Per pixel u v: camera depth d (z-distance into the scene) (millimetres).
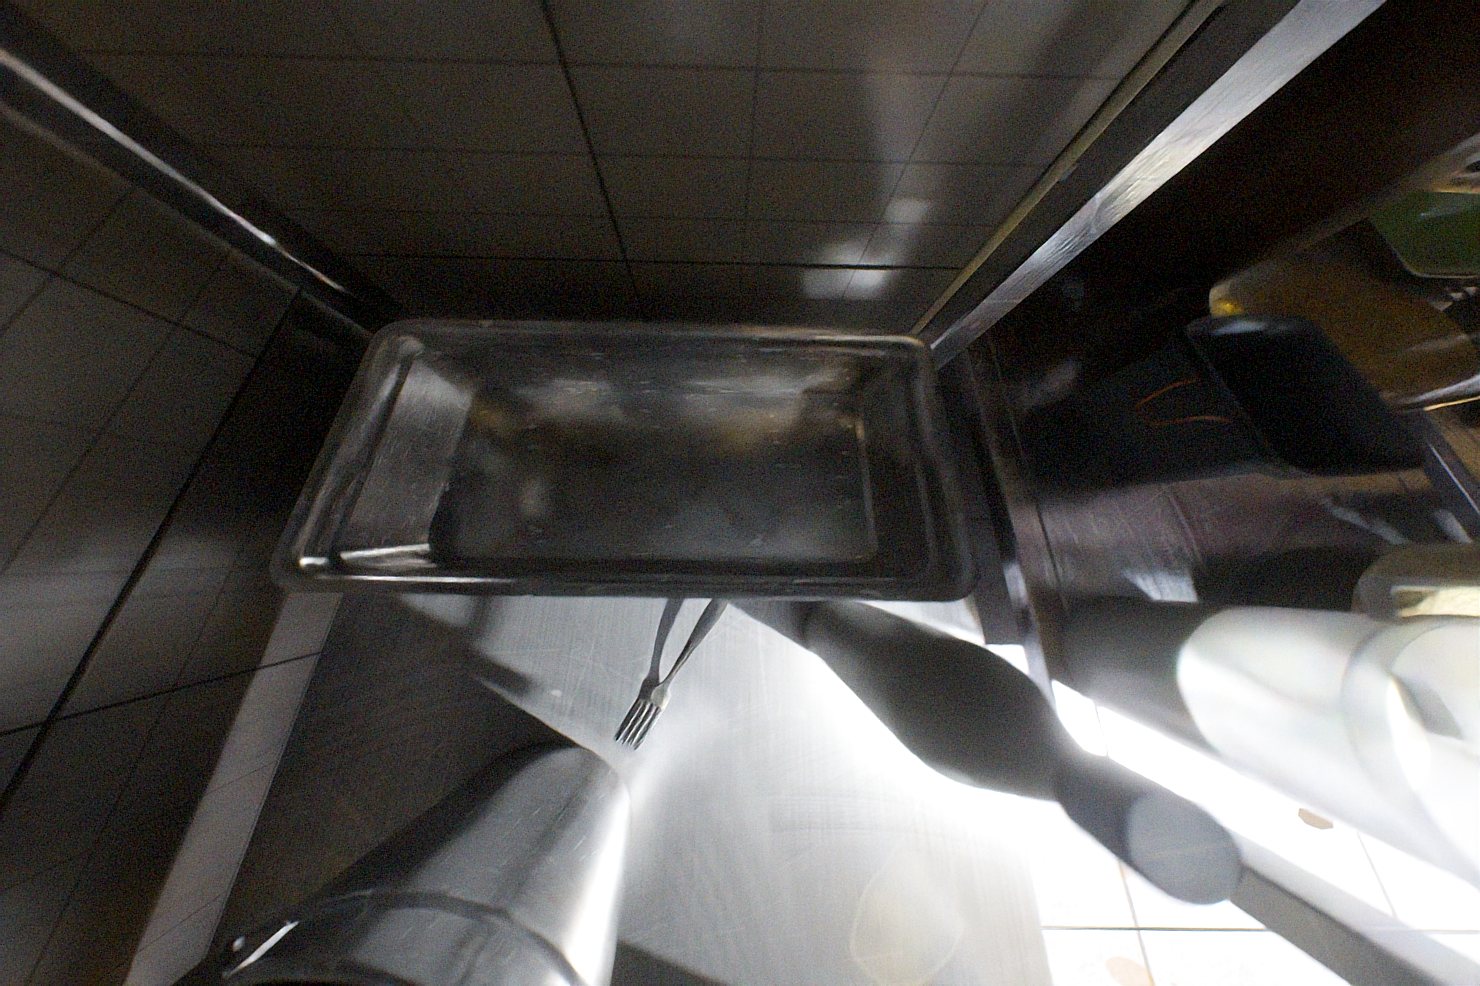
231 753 323
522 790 249
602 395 418
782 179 297
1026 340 490
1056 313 507
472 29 214
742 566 329
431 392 366
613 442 397
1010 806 311
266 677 346
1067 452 431
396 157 285
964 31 211
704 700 336
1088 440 437
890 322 478
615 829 263
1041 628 362
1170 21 206
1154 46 215
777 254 372
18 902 225
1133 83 231
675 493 377
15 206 217
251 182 307
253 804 340
